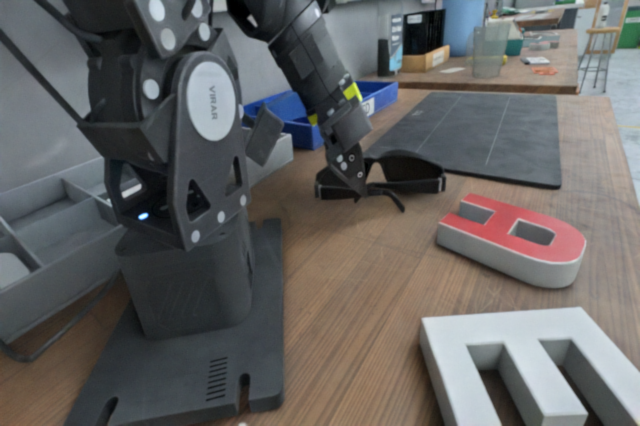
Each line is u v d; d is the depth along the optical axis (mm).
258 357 198
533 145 437
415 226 317
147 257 192
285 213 365
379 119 632
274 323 219
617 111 3452
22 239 332
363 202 367
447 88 958
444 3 1323
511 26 1177
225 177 204
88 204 377
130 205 222
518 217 275
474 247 263
